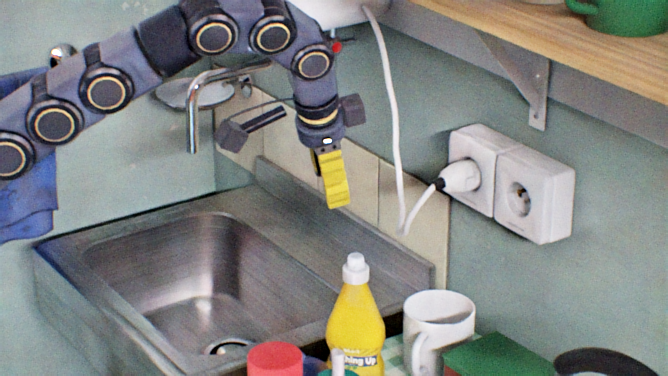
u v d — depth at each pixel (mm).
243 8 1256
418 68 1737
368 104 1853
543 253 1620
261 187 2128
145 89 1271
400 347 1732
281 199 2086
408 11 1726
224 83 2090
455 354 1577
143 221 2023
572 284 1590
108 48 1265
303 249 1944
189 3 1261
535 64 1541
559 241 1591
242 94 2119
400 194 1681
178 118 2211
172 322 2023
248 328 2007
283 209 2060
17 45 2011
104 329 1794
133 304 2029
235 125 1360
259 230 1997
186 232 2048
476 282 1746
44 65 2046
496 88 1618
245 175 2199
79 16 2050
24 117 1260
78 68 1262
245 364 1673
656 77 1170
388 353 1719
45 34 2029
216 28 1245
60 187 2133
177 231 2038
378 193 1877
